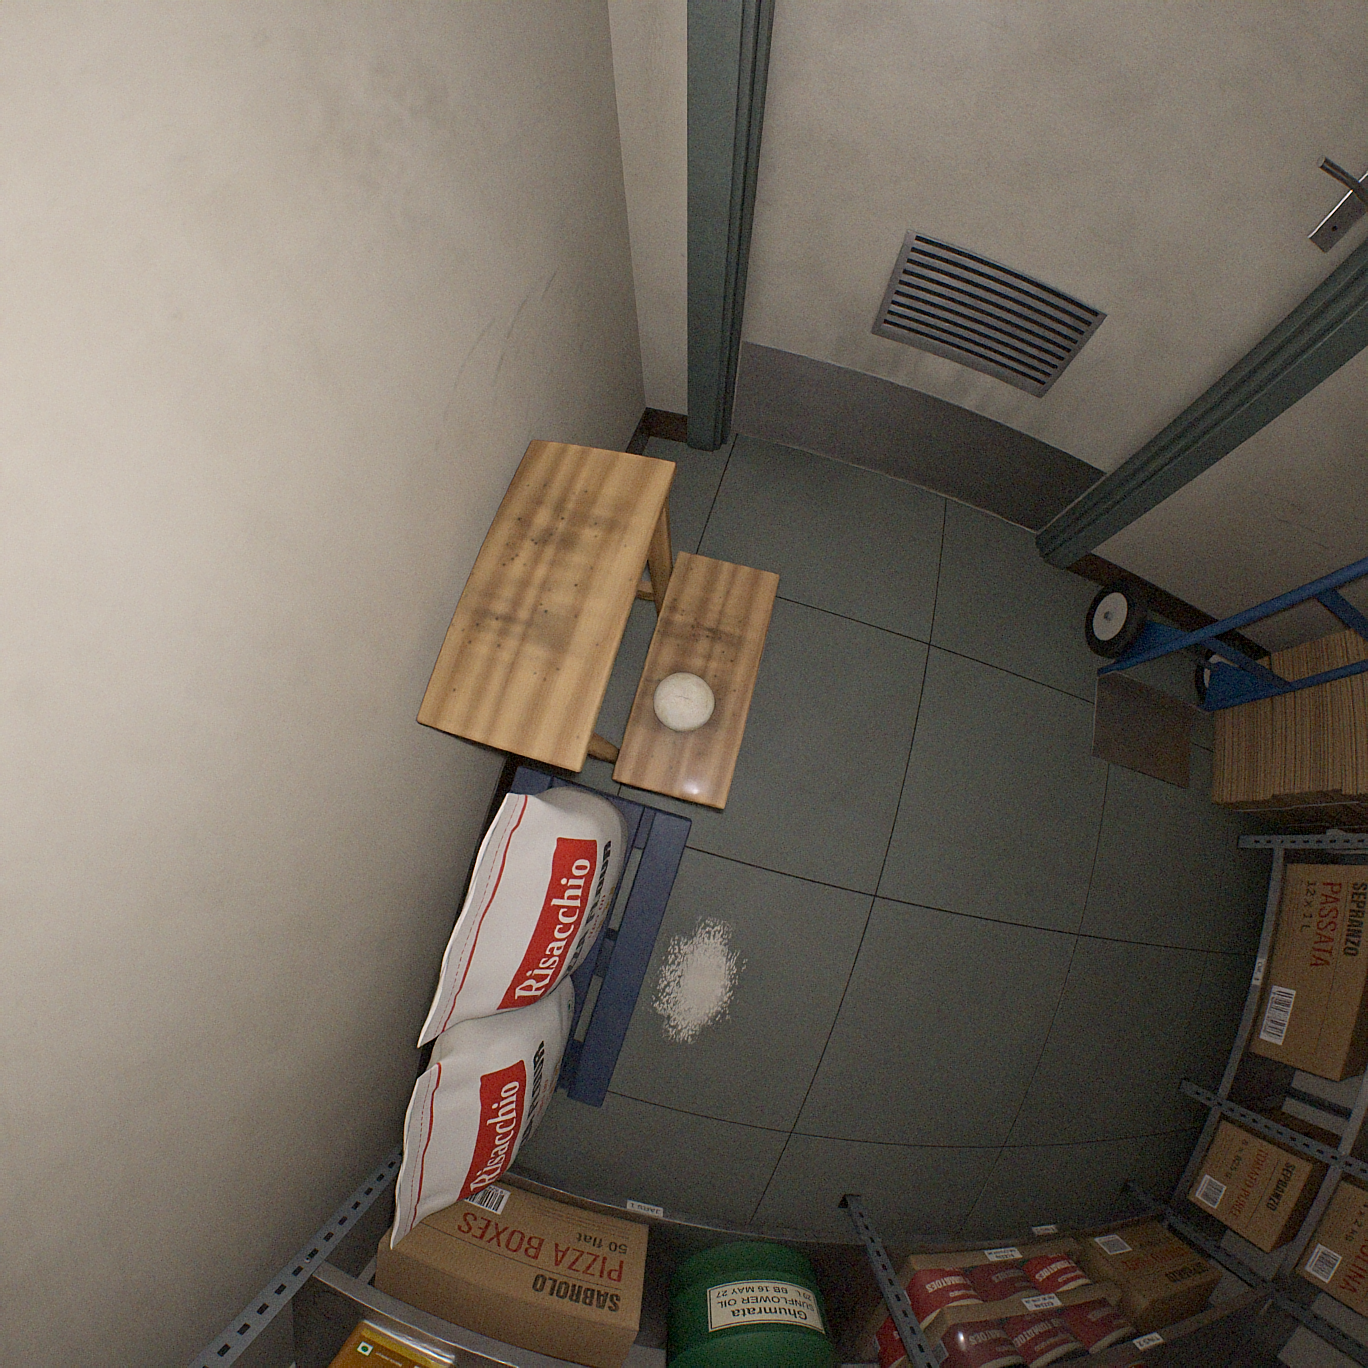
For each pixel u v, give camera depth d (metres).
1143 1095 0.769
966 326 0.662
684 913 0.918
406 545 0.454
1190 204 0.294
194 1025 0.259
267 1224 0.301
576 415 0.735
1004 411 0.803
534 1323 0.381
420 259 0.307
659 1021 0.868
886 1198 0.753
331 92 0.145
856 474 1.138
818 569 1.077
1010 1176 0.746
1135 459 0.728
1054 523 1.021
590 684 0.526
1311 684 0.620
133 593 0.192
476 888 0.407
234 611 0.274
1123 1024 0.825
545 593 0.550
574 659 0.533
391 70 0.166
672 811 0.963
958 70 0.290
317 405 0.284
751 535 1.096
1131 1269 0.410
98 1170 0.127
